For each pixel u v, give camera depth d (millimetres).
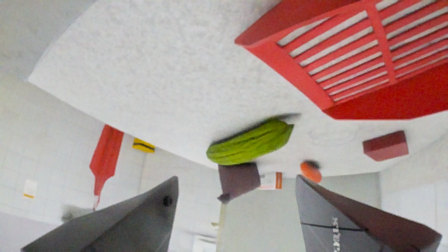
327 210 57
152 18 86
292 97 143
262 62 111
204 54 111
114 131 2166
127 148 2488
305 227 75
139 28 92
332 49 89
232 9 78
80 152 1822
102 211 52
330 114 141
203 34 95
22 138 1174
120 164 2337
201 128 235
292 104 154
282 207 658
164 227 77
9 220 829
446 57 55
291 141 245
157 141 329
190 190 2085
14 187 992
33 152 1276
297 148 274
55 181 1458
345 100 130
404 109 85
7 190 908
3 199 837
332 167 406
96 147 2037
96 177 1953
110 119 248
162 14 83
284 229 613
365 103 115
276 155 326
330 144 242
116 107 203
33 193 1179
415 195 244
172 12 82
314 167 367
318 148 265
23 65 105
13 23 60
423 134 166
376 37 69
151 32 95
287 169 460
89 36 96
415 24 52
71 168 1677
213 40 99
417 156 245
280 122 173
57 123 1587
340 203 53
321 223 60
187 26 90
